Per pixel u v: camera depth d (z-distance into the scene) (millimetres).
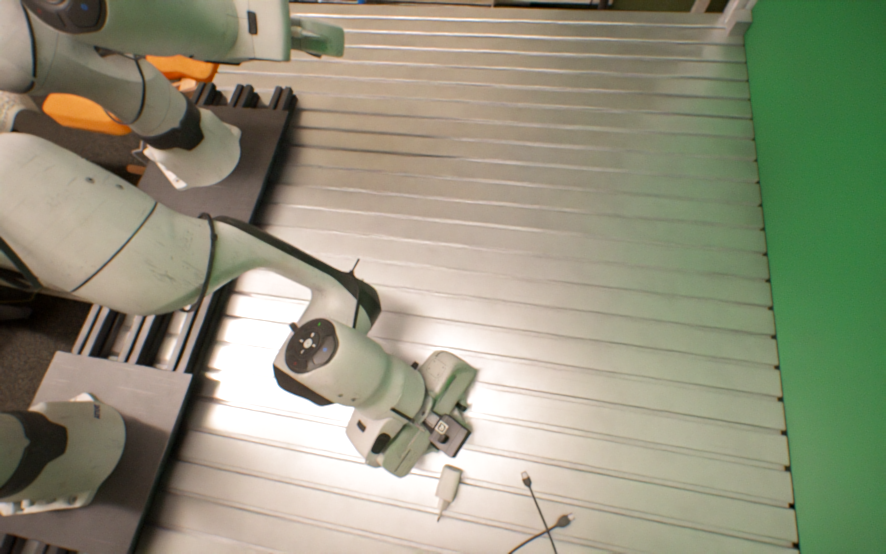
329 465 661
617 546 586
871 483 472
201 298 384
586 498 610
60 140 1974
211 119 783
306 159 883
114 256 328
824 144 611
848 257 543
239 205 802
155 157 776
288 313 761
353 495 653
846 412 517
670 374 659
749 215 741
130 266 332
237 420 701
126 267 331
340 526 639
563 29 944
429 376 573
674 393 649
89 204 311
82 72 552
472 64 933
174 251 357
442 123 882
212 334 756
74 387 701
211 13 371
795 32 711
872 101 535
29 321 1638
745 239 726
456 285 748
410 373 513
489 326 726
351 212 839
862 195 533
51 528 624
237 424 698
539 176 812
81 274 318
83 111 1317
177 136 714
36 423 555
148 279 344
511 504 617
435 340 716
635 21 931
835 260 564
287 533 632
